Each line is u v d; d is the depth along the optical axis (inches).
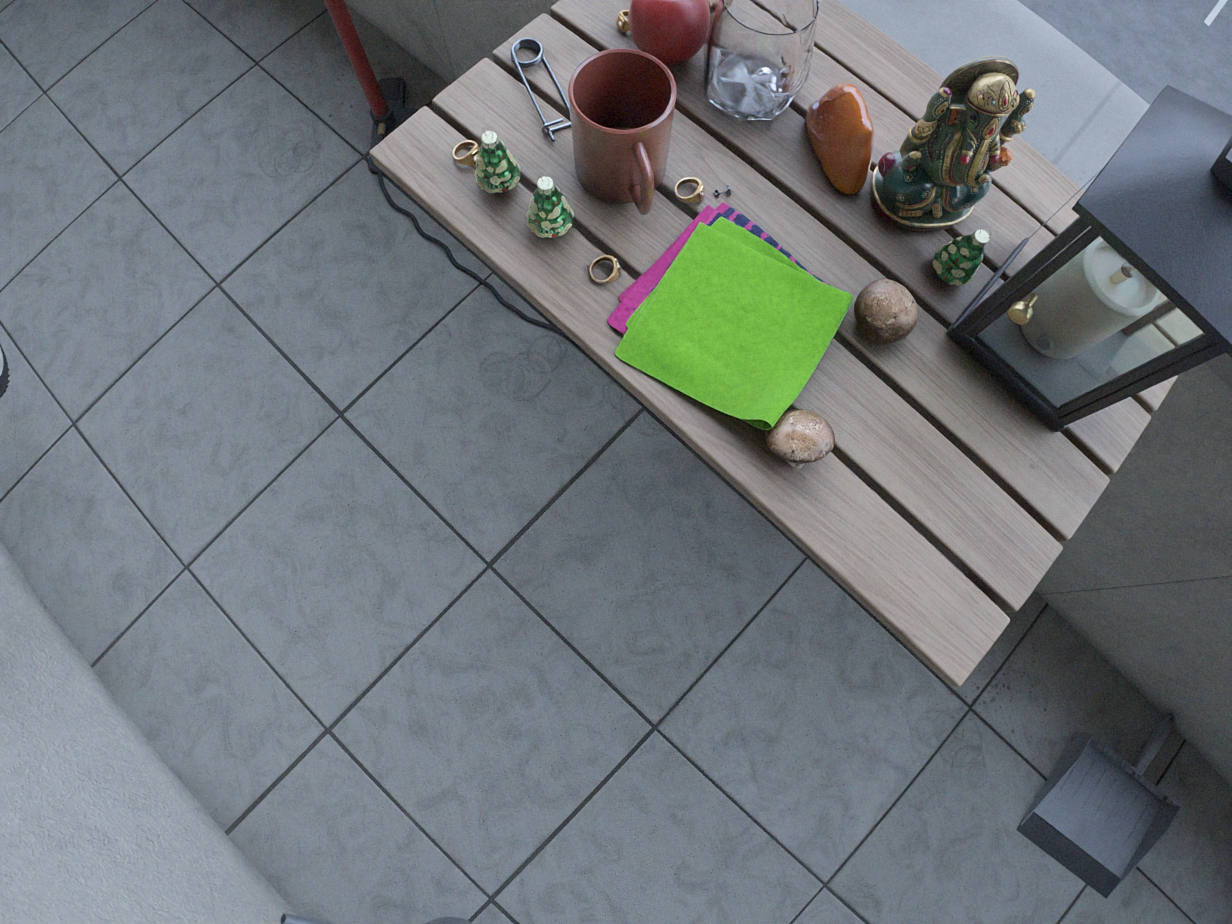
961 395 20.81
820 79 23.24
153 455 49.94
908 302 20.03
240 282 53.13
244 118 56.53
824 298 20.69
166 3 59.68
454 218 21.94
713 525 49.37
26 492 49.17
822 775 45.71
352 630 47.45
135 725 45.60
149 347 51.92
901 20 25.15
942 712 46.65
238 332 52.16
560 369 51.71
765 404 19.68
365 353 51.90
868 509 20.05
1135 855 43.96
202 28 58.86
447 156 22.44
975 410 20.71
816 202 22.16
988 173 20.18
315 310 52.63
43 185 55.14
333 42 58.35
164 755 45.28
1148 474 31.05
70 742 38.62
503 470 50.03
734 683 47.02
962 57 24.82
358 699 46.52
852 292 21.49
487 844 44.54
